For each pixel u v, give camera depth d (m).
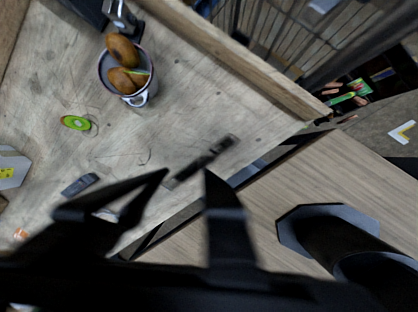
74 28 0.255
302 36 0.817
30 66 0.295
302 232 0.209
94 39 0.253
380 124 0.853
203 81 0.234
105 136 0.304
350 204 0.207
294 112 0.217
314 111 0.186
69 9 0.240
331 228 0.184
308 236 0.197
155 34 0.230
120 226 0.063
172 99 0.253
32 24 0.269
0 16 0.251
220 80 0.228
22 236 0.484
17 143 0.366
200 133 0.259
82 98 0.290
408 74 0.604
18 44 0.287
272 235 0.248
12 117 0.345
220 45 0.189
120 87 0.192
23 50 0.288
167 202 0.317
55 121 0.321
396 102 0.811
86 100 0.290
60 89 0.295
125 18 0.202
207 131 0.255
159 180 0.102
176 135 0.270
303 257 0.247
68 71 0.280
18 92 0.320
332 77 0.181
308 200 0.219
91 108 0.292
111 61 0.212
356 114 0.864
